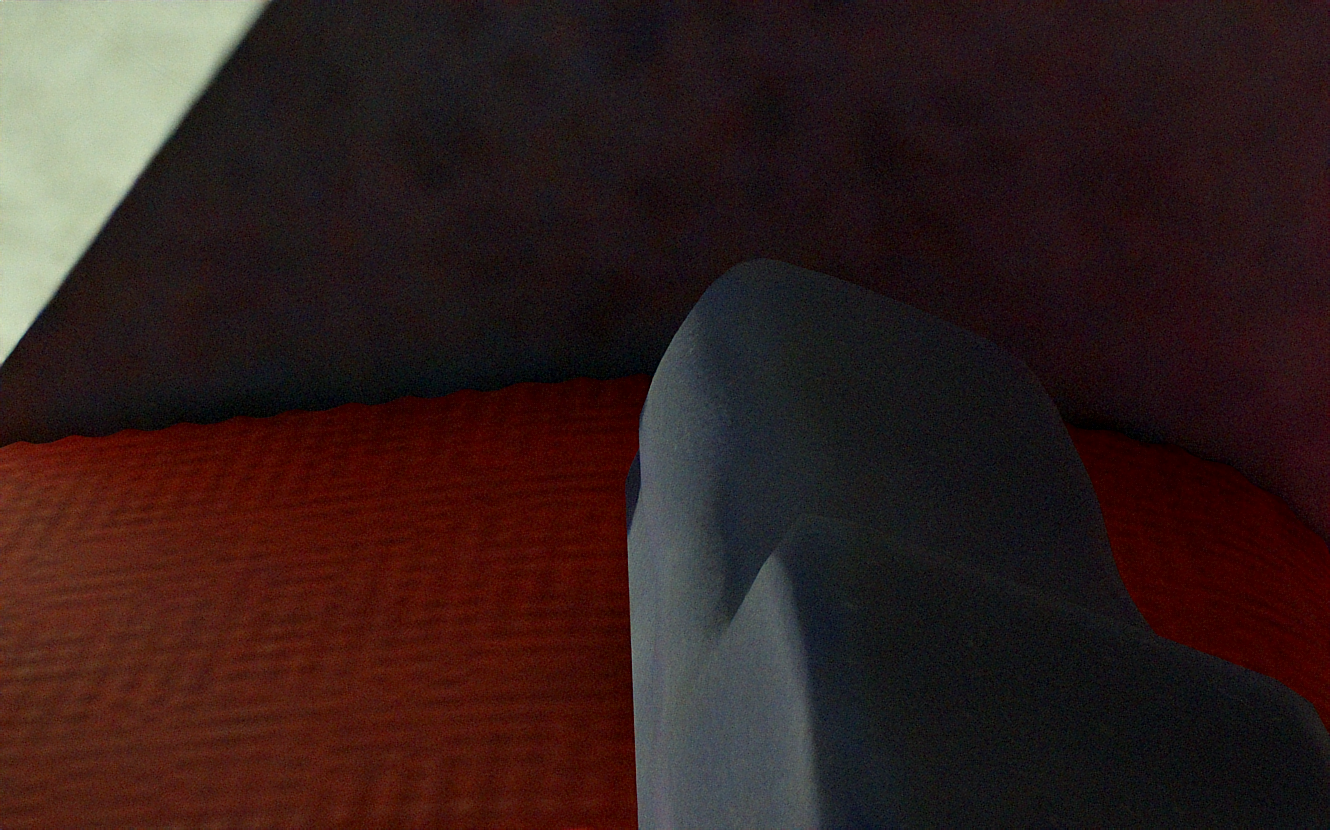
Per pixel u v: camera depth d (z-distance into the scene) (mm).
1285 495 140
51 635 119
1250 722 72
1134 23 129
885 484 87
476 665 108
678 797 73
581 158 137
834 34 132
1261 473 139
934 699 66
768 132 135
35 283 145
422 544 122
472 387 144
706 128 135
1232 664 75
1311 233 133
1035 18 130
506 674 107
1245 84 130
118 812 101
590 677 106
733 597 78
